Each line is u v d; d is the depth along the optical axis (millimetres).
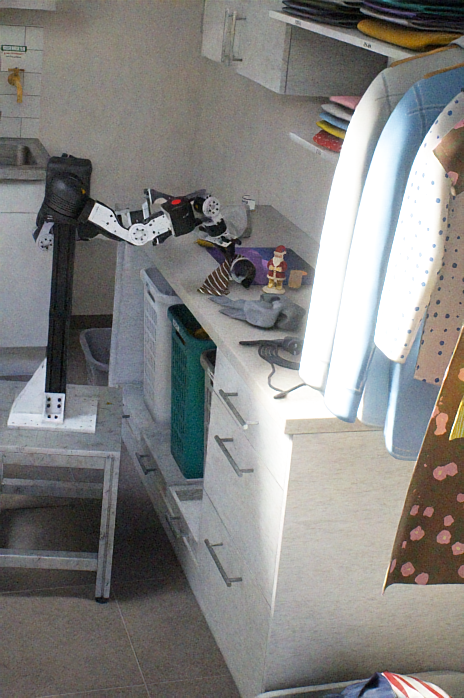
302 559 2581
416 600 2700
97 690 2965
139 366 4283
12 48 4963
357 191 2146
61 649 3107
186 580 3468
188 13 5150
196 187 5249
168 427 3968
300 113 4030
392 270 1990
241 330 2970
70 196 3027
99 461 3206
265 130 4373
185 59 5202
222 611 2947
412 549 1997
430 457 1957
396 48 2465
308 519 2558
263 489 2664
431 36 2404
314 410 2527
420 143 2011
